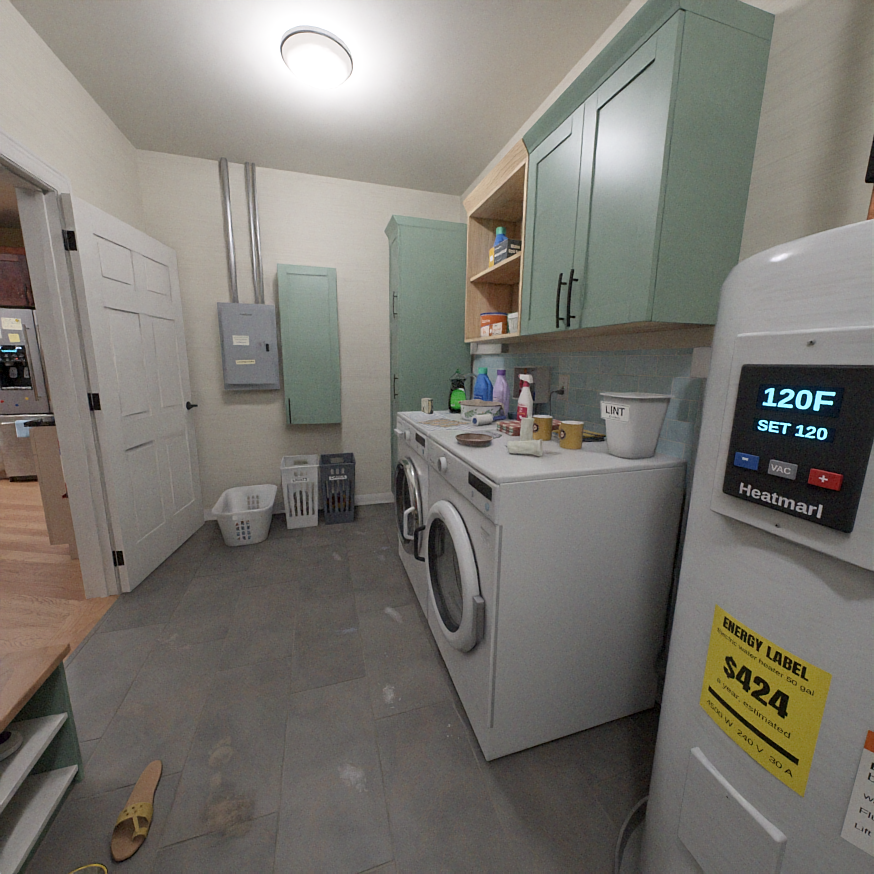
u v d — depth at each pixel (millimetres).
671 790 748
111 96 2031
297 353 2864
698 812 660
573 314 1376
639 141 1080
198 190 2676
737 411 557
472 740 1302
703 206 1064
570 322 1394
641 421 1205
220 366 2911
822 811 511
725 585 614
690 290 1103
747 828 582
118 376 2025
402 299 2826
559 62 1770
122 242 2068
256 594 2098
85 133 1967
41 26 1606
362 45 1686
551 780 1179
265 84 1931
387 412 3361
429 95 1999
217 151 2559
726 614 611
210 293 2807
